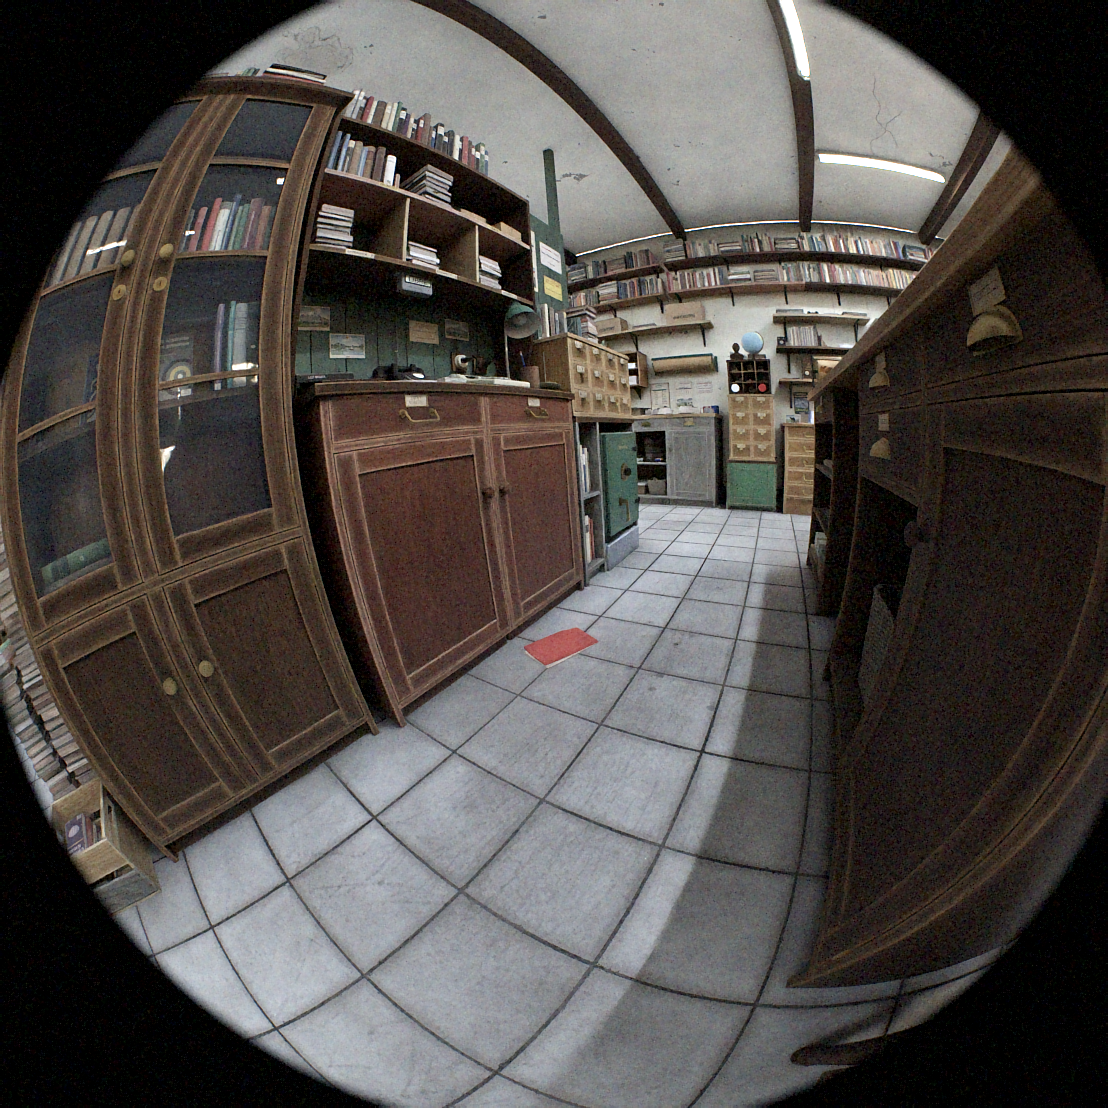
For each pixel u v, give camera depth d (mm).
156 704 335
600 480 1841
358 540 772
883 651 580
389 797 650
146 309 231
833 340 2696
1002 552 170
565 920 393
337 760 735
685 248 3053
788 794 581
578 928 376
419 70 615
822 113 739
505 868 502
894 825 231
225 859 317
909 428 396
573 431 1606
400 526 886
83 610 198
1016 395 125
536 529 1416
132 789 199
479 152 968
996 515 182
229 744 475
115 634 268
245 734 518
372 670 857
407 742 838
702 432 3201
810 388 2998
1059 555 86
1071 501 70
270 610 615
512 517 1285
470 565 1124
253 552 575
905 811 223
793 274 2521
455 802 659
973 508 229
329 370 962
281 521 628
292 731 636
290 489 640
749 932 308
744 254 2668
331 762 724
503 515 1230
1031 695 93
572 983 267
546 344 1539
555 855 534
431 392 912
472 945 331
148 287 211
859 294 2349
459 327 1422
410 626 931
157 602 369
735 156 1588
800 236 2300
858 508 760
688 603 1544
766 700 894
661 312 3523
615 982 264
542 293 1904
